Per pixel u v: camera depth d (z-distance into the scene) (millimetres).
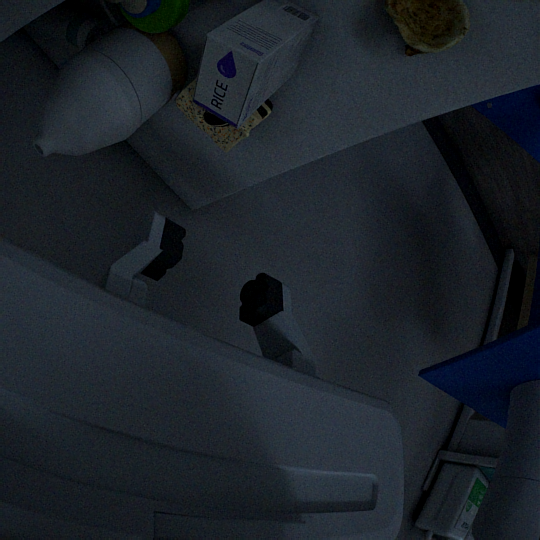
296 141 410
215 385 114
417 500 980
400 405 937
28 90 486
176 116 475
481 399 568
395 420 171
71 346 88
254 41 245
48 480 65
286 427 124
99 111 327
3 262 83
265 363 134
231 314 673
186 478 93
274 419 123
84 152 355
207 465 100
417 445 981
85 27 367
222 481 100
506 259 1407
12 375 73
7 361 73
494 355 460
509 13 193
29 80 486
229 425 110
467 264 1227
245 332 686
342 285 840
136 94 346
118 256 566
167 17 260
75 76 312
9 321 78
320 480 125
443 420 1074
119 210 572
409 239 1014
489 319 1324
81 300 96
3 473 58
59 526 54
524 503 342
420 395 996
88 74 313
